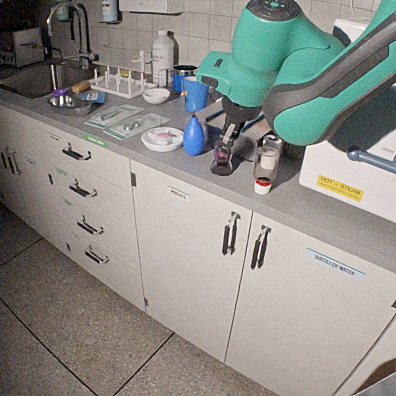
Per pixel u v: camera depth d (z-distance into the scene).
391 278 0.639
